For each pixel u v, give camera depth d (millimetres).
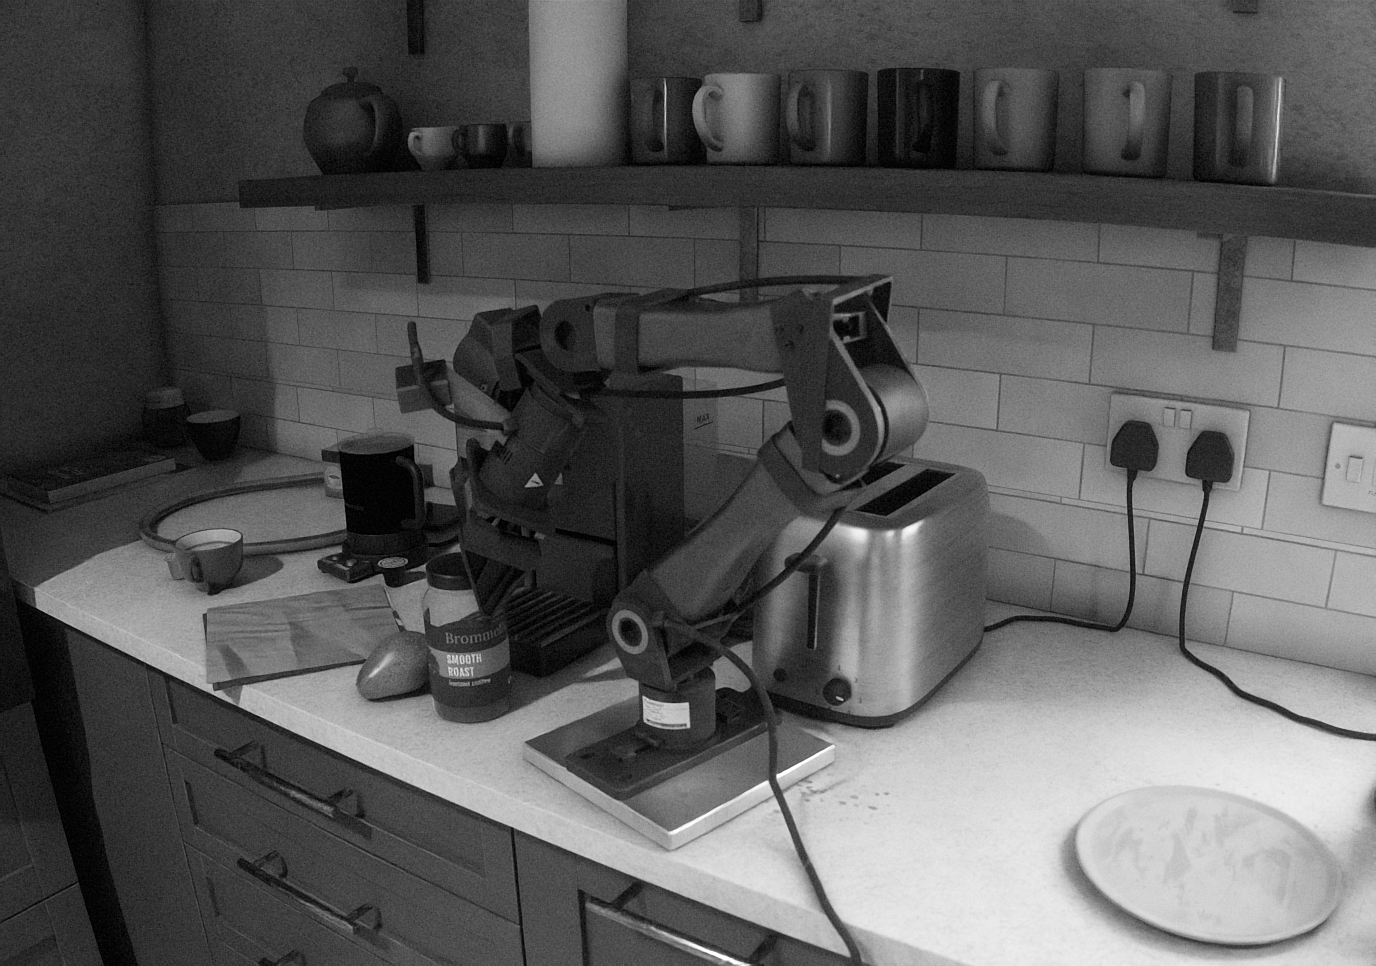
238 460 1918
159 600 1297
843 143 1086
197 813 1326
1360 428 1014
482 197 1256
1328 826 820
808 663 1011
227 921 1364
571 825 868
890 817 868
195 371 2048
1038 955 702
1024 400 1209
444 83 1546
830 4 1214
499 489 938
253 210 1836
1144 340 1121
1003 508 1255
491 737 995
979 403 1239
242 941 1344
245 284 1896
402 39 1569
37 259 1824
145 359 2055
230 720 1213
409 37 1545
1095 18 1064
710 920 870
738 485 824
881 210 1006
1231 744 955
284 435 1938
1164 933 714
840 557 970
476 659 999
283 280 1835
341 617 1245
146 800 1387
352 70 1462
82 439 1964
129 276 1993
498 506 926
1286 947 687
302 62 1695
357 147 1446
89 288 1925
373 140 1422
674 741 913
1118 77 917
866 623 971
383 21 1580
